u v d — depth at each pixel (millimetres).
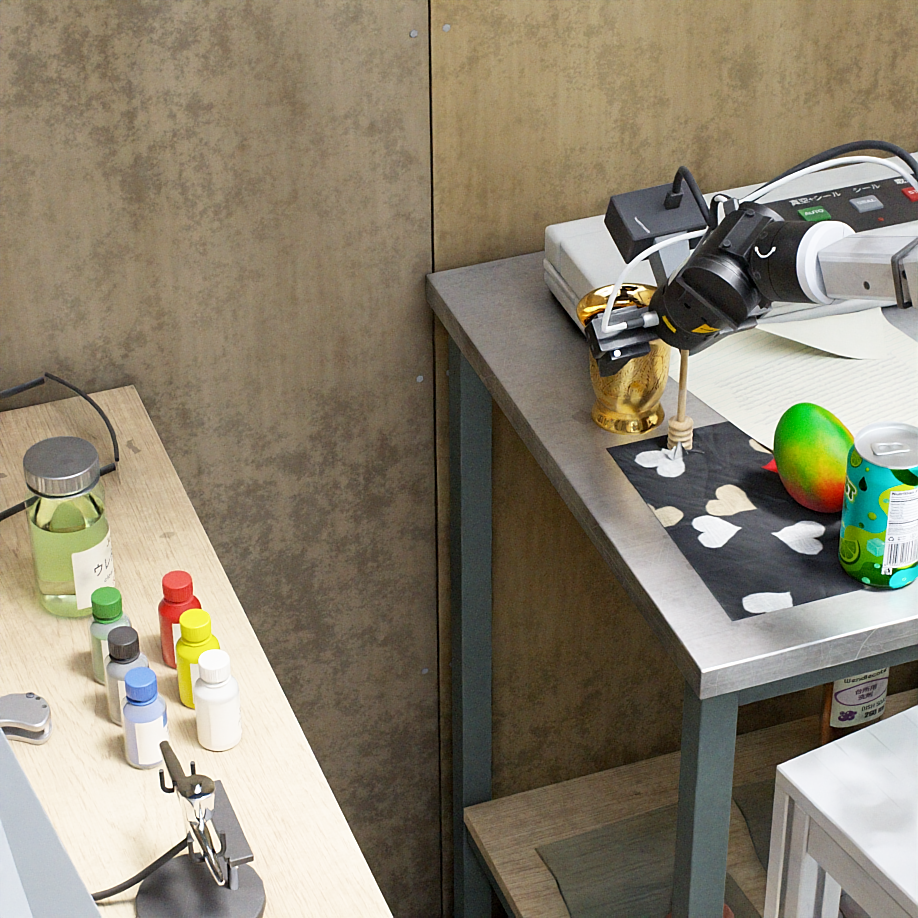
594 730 2772
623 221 2011
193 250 2270
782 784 1867
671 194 2008
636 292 2154
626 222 2009
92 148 2181
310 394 2399
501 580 2608
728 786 2023
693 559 2015
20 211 2189
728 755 2003
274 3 2167
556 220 2390
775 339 2265
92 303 2263
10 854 1287
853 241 1816
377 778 2697
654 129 2373
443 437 2482
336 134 2257
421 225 2340
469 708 2608
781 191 2347
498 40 2263
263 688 1973
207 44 2166
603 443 2144
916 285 1741
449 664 2645
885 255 1767
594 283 2216
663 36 2322
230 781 1889
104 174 2198
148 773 1897
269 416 2396
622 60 2320
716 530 2045
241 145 2230
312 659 2577
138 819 1858
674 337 2001
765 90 2394
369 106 2254
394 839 2755
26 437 2245
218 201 2252
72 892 1629
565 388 2210
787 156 2444
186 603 1963
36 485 1973
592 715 2759
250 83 2200
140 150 2198
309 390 2396
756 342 2260
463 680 2584
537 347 2263
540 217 2382
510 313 2308
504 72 2283
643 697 2771
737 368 2232
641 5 2296
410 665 2627
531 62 2288
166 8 2134
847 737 1891
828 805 1833
